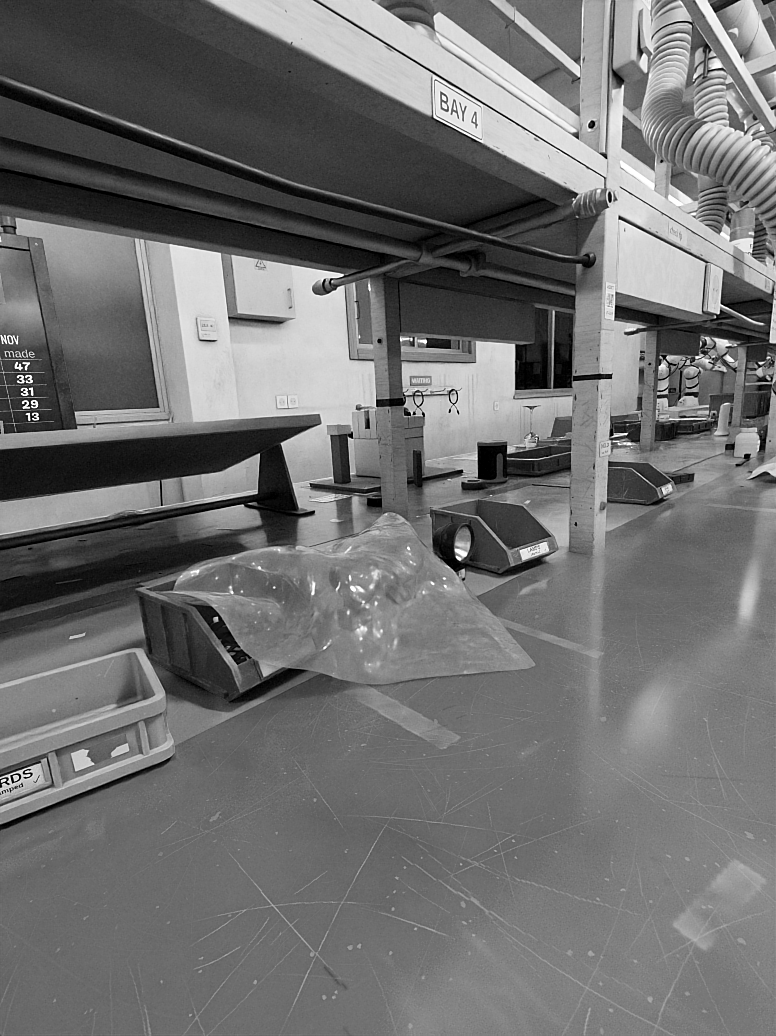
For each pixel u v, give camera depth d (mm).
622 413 7021
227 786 329
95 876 269
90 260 2689
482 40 3617
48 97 257
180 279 2713
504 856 268
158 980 218
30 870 275
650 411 1962
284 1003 207
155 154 536
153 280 2858
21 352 2416
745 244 1444
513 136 507
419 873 261
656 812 291
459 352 4930
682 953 217
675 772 320
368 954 224
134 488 2936
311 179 614
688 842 270
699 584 622
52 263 2576
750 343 2759
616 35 607
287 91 442
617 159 659
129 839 292
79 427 2706
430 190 665
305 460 3741
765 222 1055
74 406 2718
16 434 683
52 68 397
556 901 243
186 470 1212
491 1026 196
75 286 2657
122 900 255
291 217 577
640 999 202
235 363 3273
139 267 2848
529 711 390
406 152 561
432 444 4707
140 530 1089
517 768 331
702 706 385
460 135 457
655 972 211
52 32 360
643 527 894
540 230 724
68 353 2671
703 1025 193
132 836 294
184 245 711
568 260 636
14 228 2339
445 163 592
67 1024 204
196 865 273
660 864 259
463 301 1100
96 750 327
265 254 773
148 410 2972
